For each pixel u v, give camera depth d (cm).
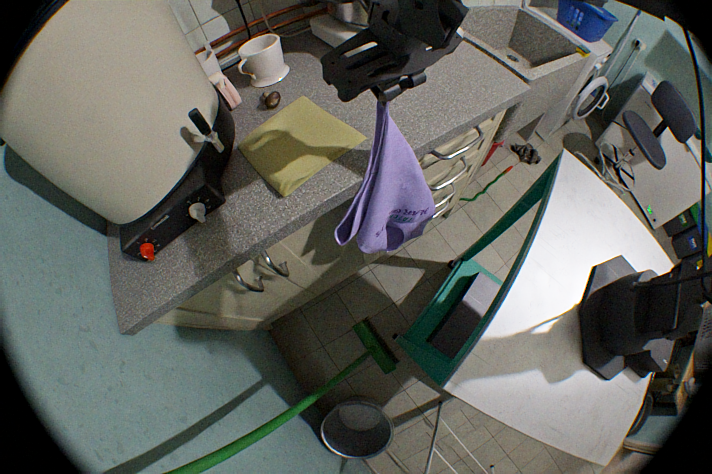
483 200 135.8
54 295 17.9
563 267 28.7
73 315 20.9
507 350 25.3
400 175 42.6
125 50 15.4
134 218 30.2
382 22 17.6
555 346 24.2
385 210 48.3
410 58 19.9
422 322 92.5
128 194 26.1
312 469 52.7
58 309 17.7
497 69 51.9
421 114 45.3
